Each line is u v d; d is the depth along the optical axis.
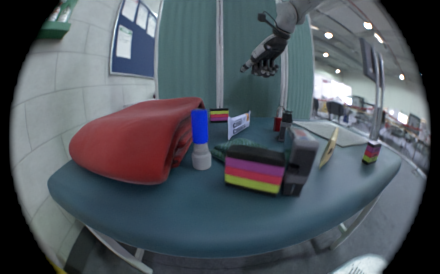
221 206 0.139
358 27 3.557
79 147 0.159
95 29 0.362
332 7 3.461
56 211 0.188
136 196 0.142
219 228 0.114
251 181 0.154
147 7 0.820
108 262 0.301
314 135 0.378
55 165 0.266
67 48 0.216
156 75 0.604
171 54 0.605
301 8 0.185
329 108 1.713
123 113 0.320
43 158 0.185
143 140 0.167
